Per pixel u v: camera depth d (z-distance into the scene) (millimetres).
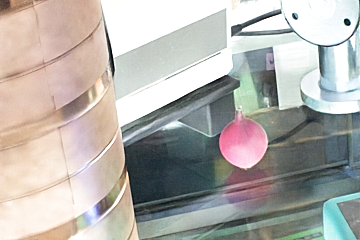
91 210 264
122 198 279
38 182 249
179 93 460
